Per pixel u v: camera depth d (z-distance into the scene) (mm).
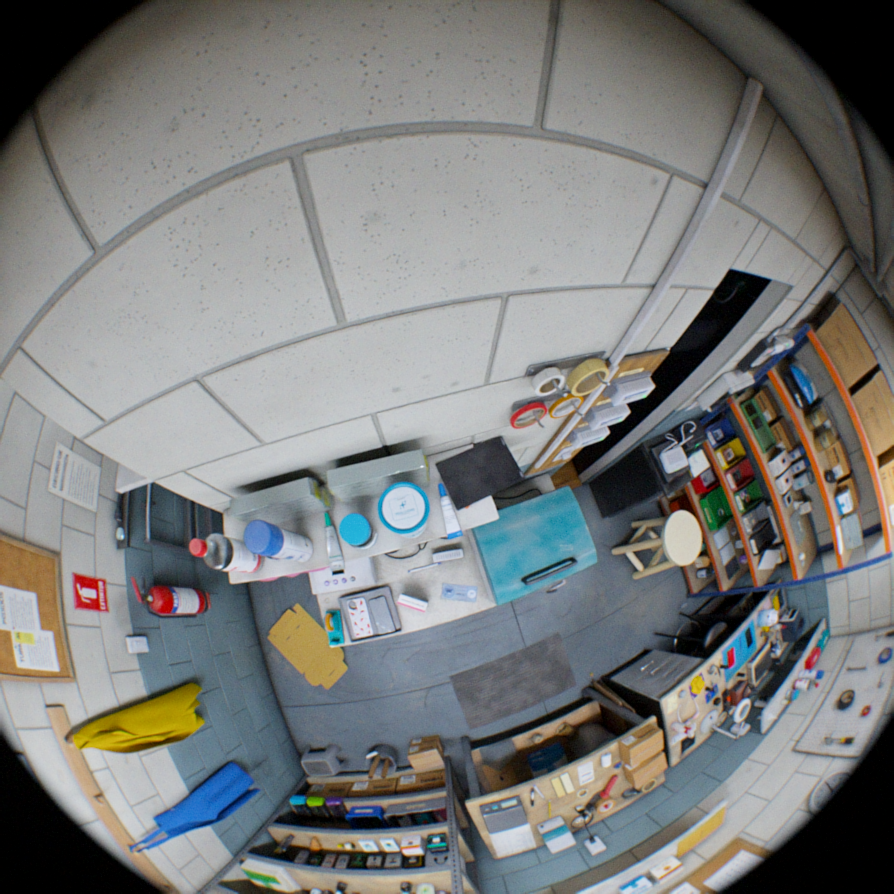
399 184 198
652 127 150
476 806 726
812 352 831
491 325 395
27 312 82
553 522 1062
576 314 417
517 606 1930
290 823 687
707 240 301
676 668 1188
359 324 331
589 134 169
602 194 234
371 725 1518
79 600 485
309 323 302
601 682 1594
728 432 1563
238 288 229
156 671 723
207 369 293
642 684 1245
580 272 339
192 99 66
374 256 256
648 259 333
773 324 664
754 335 701
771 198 195
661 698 983
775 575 1223
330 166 165
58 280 96
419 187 205
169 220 138
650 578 1968
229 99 83
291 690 1589
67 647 308
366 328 337
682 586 1911
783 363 1022
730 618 1325
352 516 584
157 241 146
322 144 149
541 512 1081
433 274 296
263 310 263
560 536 1040
